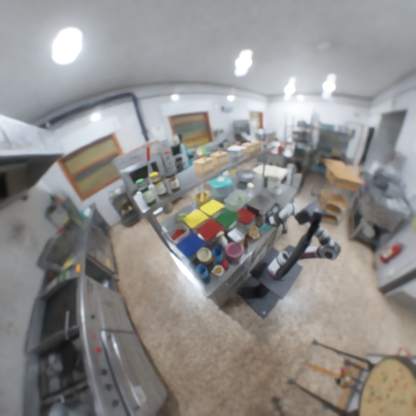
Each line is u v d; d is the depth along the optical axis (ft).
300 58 3.750
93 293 2.738
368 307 1.967
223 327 3.393
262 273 2.797
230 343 2.887
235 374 1.992
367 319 1.693
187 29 2.129
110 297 3.431
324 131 8.660
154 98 7.444
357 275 3.116
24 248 1.865
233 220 3.309
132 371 1.430
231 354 2.568
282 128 17.333
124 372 1.185
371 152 6.463
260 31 2.240
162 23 1.583
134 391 0.879
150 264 6.059
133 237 7.941
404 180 2.136
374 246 3.582
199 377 2.010
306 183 9.705
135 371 1.489
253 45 3.360
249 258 2.922
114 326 2.445
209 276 2.454
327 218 5.937
